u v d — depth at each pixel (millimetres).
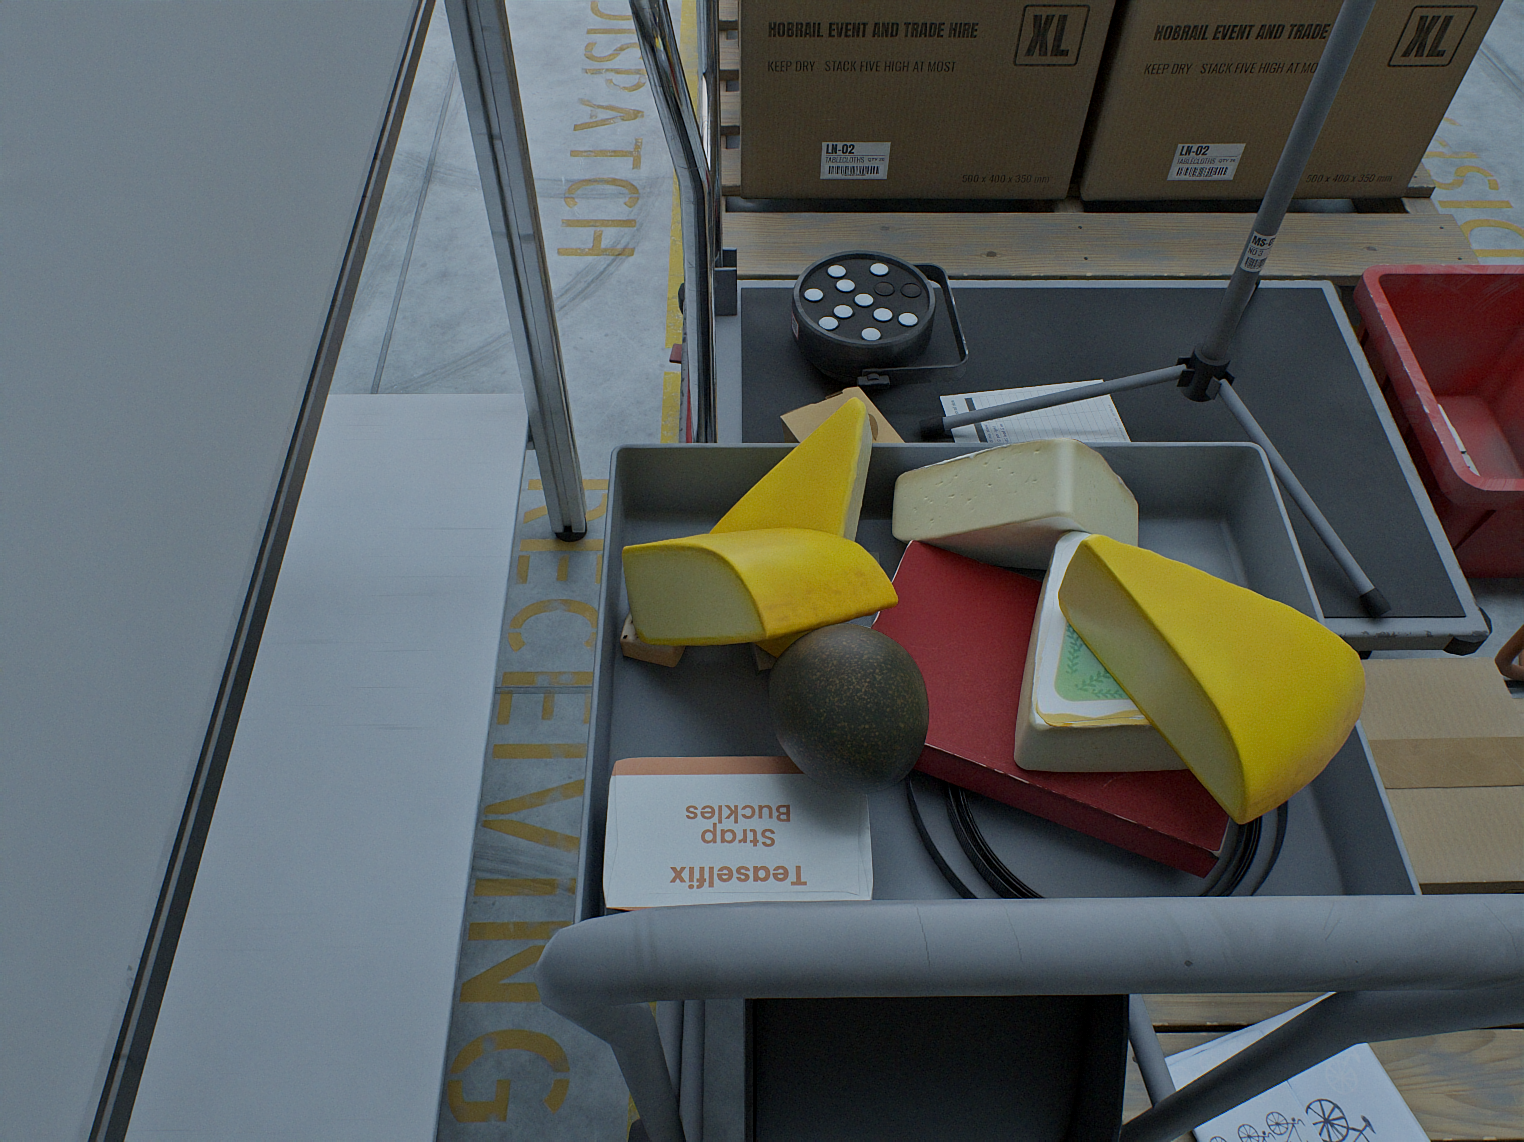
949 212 2032
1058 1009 698
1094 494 574
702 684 605
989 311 1597
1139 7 1608
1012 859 552
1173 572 489
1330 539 1316
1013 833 559
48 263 321
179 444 396
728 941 278
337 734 1162
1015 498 567
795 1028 698
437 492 1345
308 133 518
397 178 2069
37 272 316
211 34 423
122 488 359
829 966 277
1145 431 1470
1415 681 1133
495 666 1211
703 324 988
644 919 288
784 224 1814
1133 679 501
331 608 1249
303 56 513
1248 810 466
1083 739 510
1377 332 1569
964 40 1646
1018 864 550
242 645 485
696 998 285
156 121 382
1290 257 1783
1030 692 518
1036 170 1811
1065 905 285
